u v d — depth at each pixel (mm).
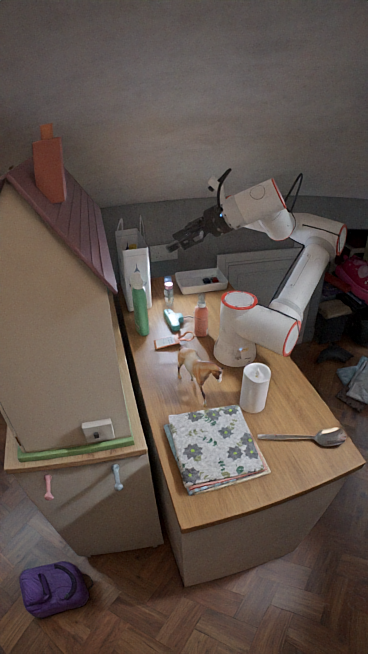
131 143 1068
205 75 751
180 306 1463
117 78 706
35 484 826
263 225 827
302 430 913
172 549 1264
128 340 1294
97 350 668
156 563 1222
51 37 515
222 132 1085
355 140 1156
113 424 795
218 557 939
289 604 1013
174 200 1656
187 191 1579
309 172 1498
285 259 2016
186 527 693
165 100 852
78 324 624
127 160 1183
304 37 603
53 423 744
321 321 2351
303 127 1071
